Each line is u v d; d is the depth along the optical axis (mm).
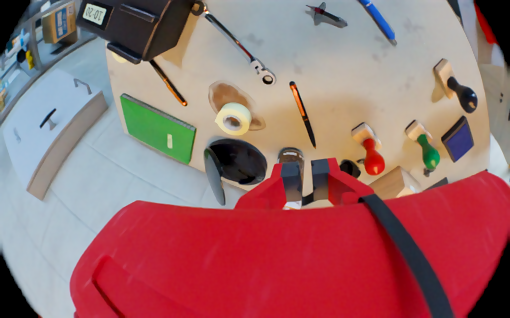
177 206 66
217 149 327
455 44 56
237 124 279
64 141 269
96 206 289
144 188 378
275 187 79
